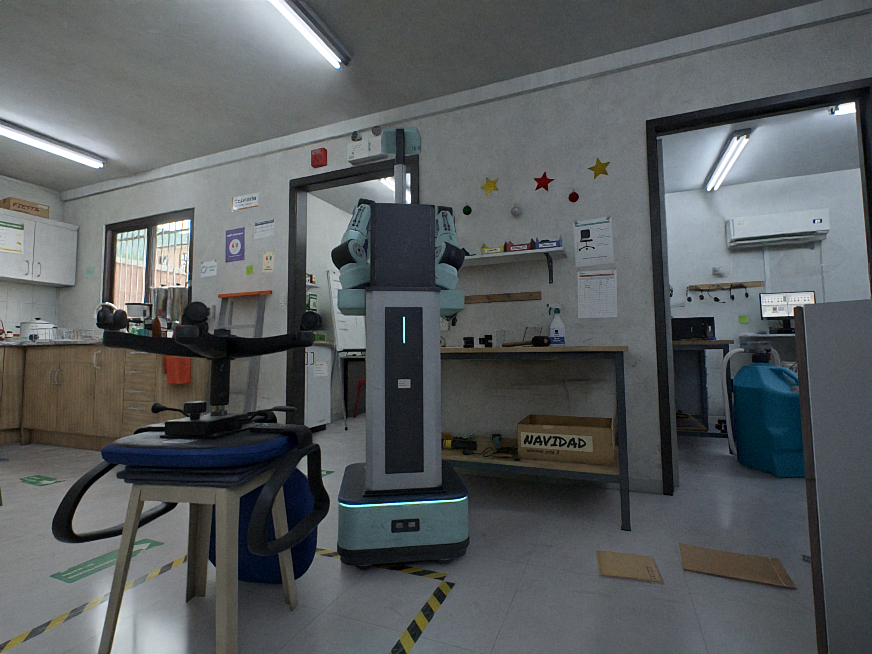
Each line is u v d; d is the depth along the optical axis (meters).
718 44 2.352
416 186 3.034
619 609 1.310
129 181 4.219
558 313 2.527
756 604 1.329
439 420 1.648
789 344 4.359
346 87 2.870
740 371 3.052
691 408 4.237
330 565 1.598
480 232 2.846
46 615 1.307
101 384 3.412
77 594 1.420
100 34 2.375
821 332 1.047
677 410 4.282
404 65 2.655
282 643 1.171
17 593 1.430
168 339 1.205
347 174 3.266
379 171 3.174
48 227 4.288
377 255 1.661
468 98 2.897
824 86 2.183
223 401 1.259
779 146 3.765
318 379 4.275
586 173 2.612
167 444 1.058
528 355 2.094
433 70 2.705
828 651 1.019
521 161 2.771
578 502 2.236
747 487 2.453
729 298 4.581
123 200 4.300
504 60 2.618
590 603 1.343
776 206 4.475
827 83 2.189
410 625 1.243
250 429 1.228
